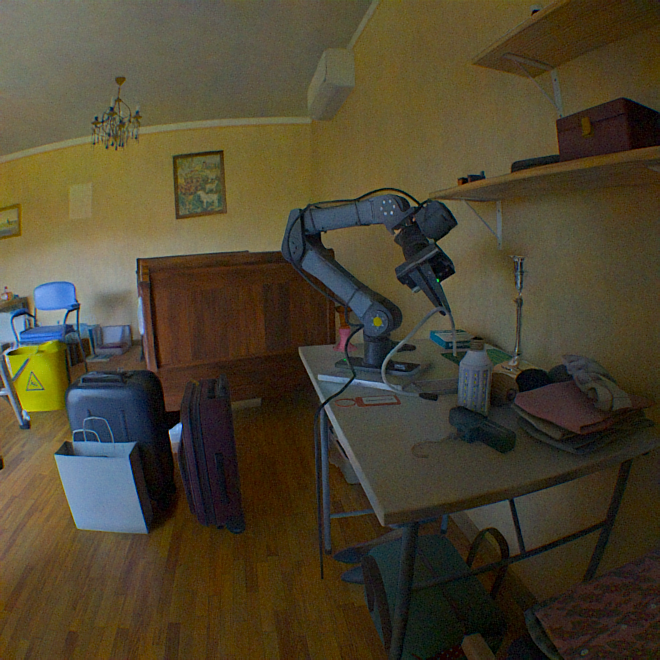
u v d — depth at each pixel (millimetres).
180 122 4319
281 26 2321
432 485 516
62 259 4361
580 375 655
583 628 344
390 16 1778
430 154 1594
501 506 1201
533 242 1017
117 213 4400
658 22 422
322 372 980
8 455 1893
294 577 1251
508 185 853
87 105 3184
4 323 4241
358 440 660
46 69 2198
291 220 999
